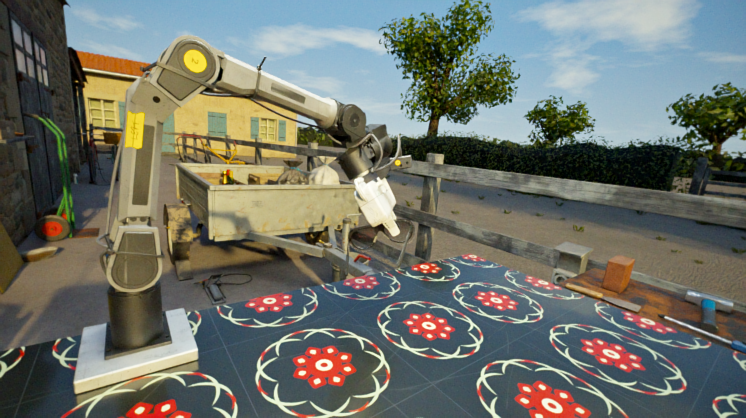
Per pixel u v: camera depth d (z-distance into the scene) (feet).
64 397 1.280
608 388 1.597
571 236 16.701
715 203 3.936
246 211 7.118
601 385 1.615
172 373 1.458
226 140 21.794
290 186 7.535
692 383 1.685
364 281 2.625
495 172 6.255
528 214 22.286
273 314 2.020
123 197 1.376
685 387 1.649
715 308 3.324
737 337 2.810
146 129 1.361
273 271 9.131
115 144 21.808
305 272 9.251
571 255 4.763
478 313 2.252
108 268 1.339
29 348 1.535
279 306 2.122
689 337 2.157
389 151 2.256
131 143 1.342
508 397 1.484
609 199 4.807
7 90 9.349
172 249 8.409
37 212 11.416
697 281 11.345
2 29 9.461
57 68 18.325
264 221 7.415
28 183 10.730
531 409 1.423
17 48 10.547
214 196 6.660
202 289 7.738
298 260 10.128
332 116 1.905
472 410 1.391
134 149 1.350
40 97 12.997
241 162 15.250
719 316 3.202
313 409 1.328
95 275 7.979
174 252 8.375
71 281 7.576
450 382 1.551
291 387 1.436
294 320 1.973
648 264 12.900
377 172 2.131
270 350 1.675
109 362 1.409
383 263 10.561
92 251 9.458
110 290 1.453
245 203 7.066
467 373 1.625
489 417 1.361
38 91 12.924
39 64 13.551
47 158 13.518
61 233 10.006
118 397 1.303
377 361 1.660
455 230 7.108
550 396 1.511
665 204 4.307
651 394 1.578
